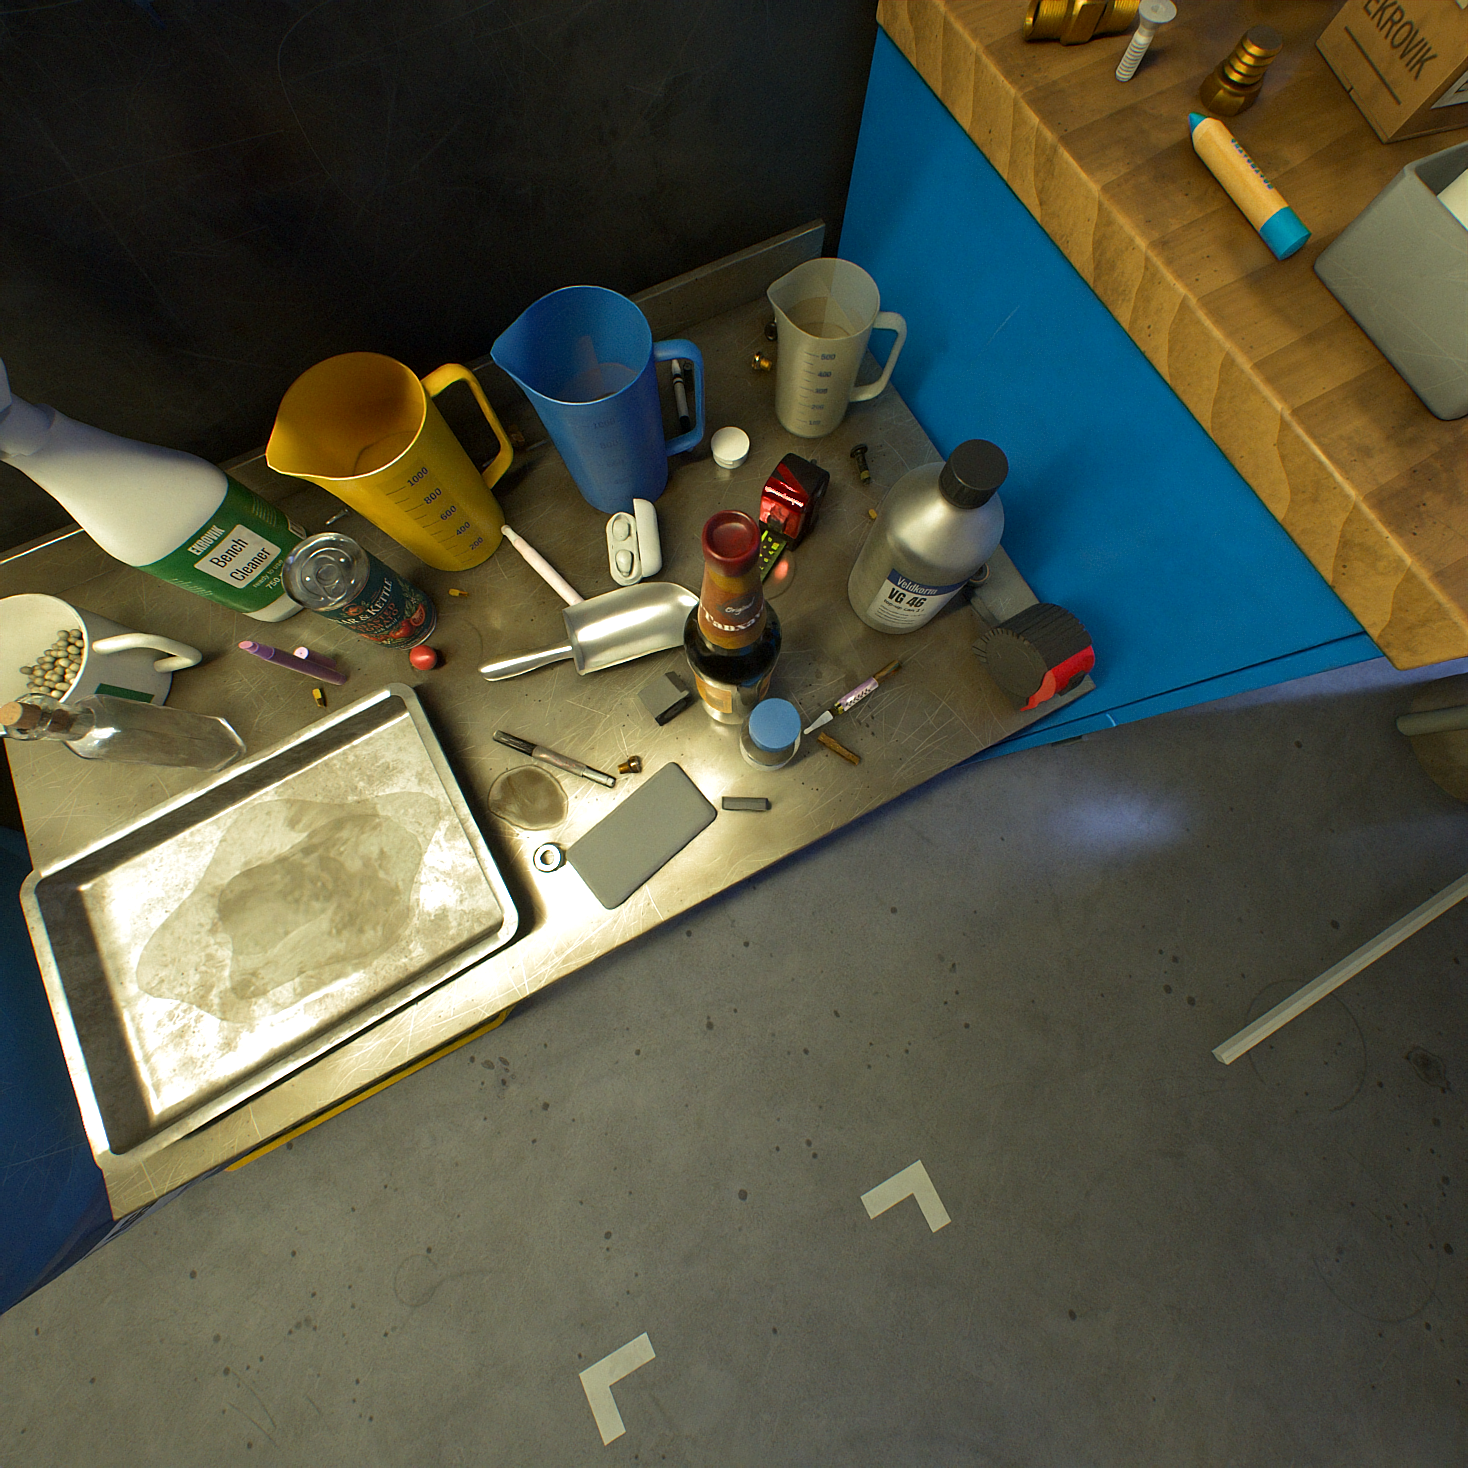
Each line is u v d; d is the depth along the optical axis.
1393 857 1.339
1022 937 1.295
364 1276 1.144
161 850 0.455
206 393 0.447
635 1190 1.180
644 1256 1.154
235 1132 0.414
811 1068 1.232
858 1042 1.244
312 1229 1.161
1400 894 1.320
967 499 0.336
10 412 0.299
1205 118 0.330
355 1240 1.157
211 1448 1.081
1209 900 1.315
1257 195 0.317
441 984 0.437
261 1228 1.161
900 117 0.443
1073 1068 1.235
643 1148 1.197
